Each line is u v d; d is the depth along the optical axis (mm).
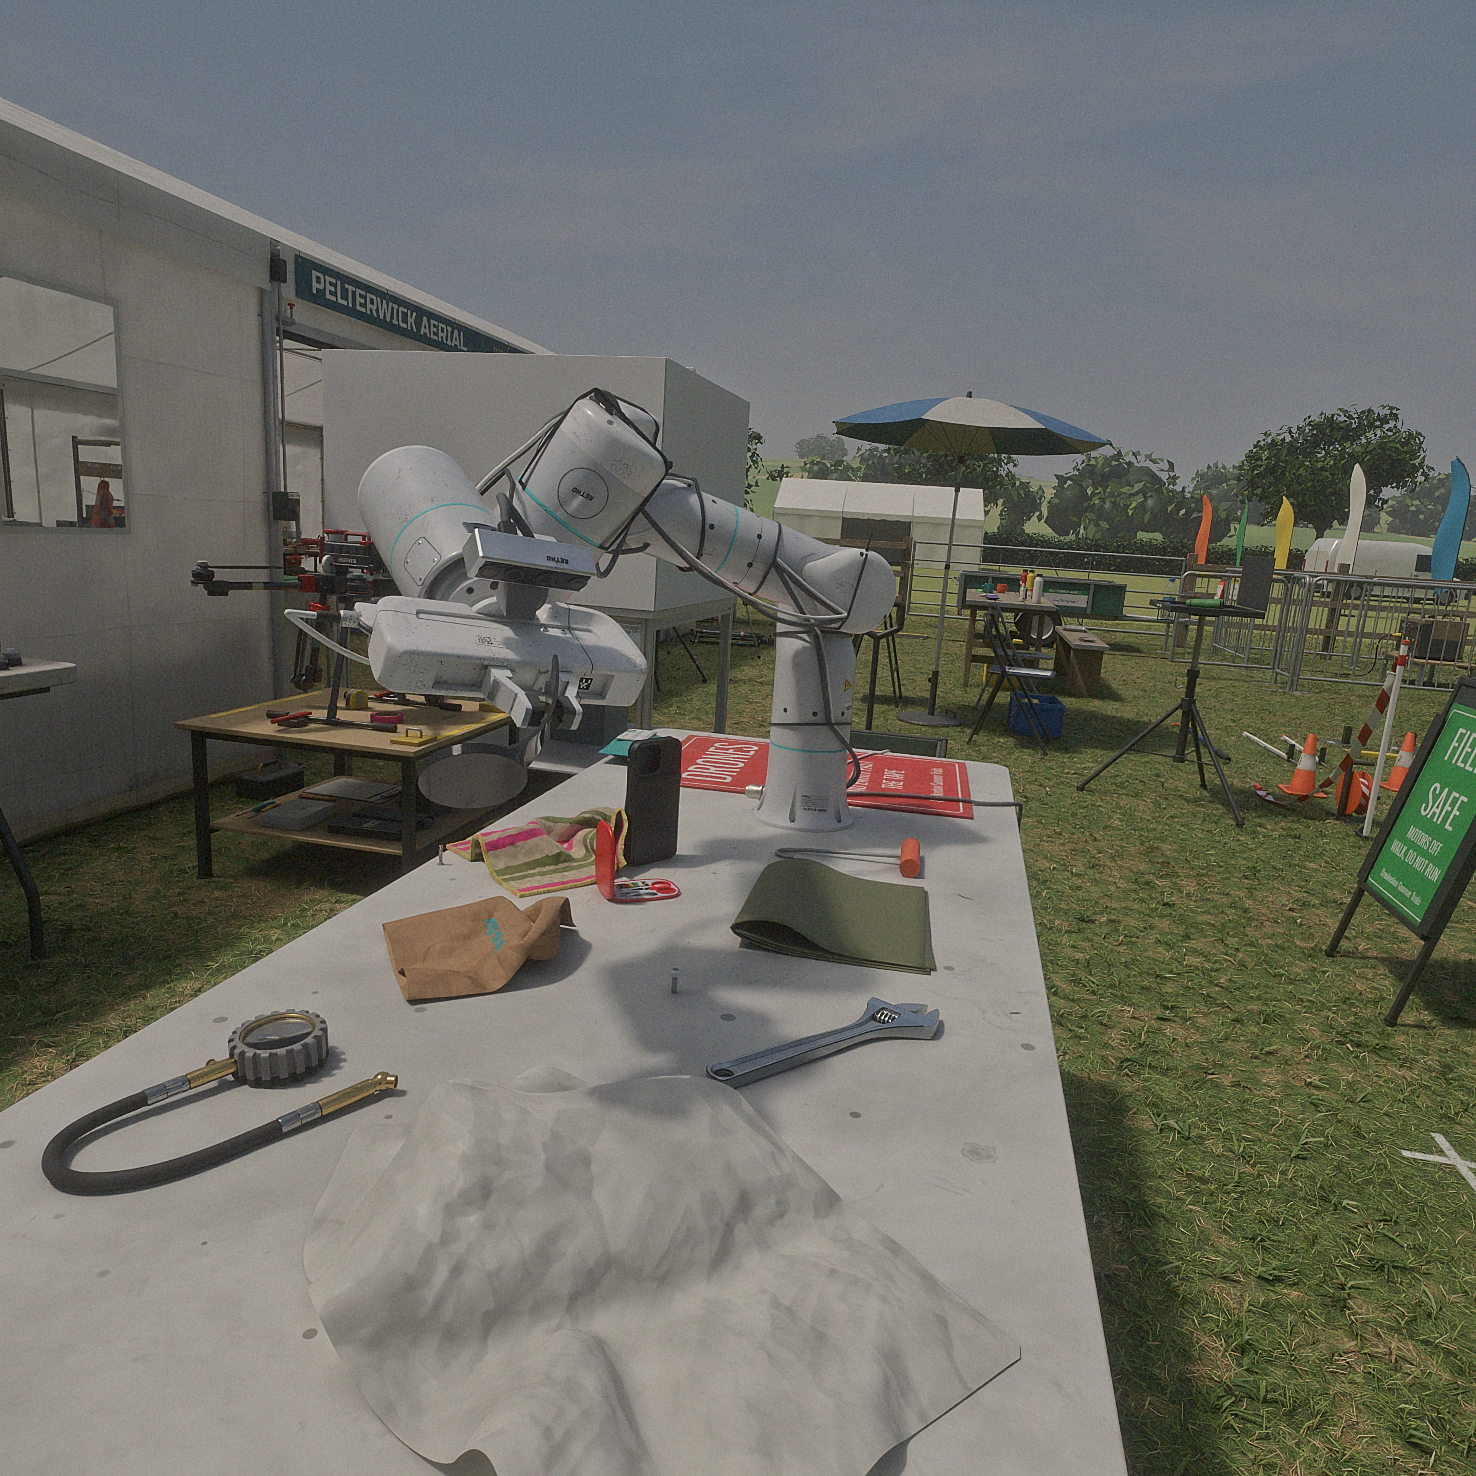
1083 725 6972
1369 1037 2600
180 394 3726
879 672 9016
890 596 1423
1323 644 13082
